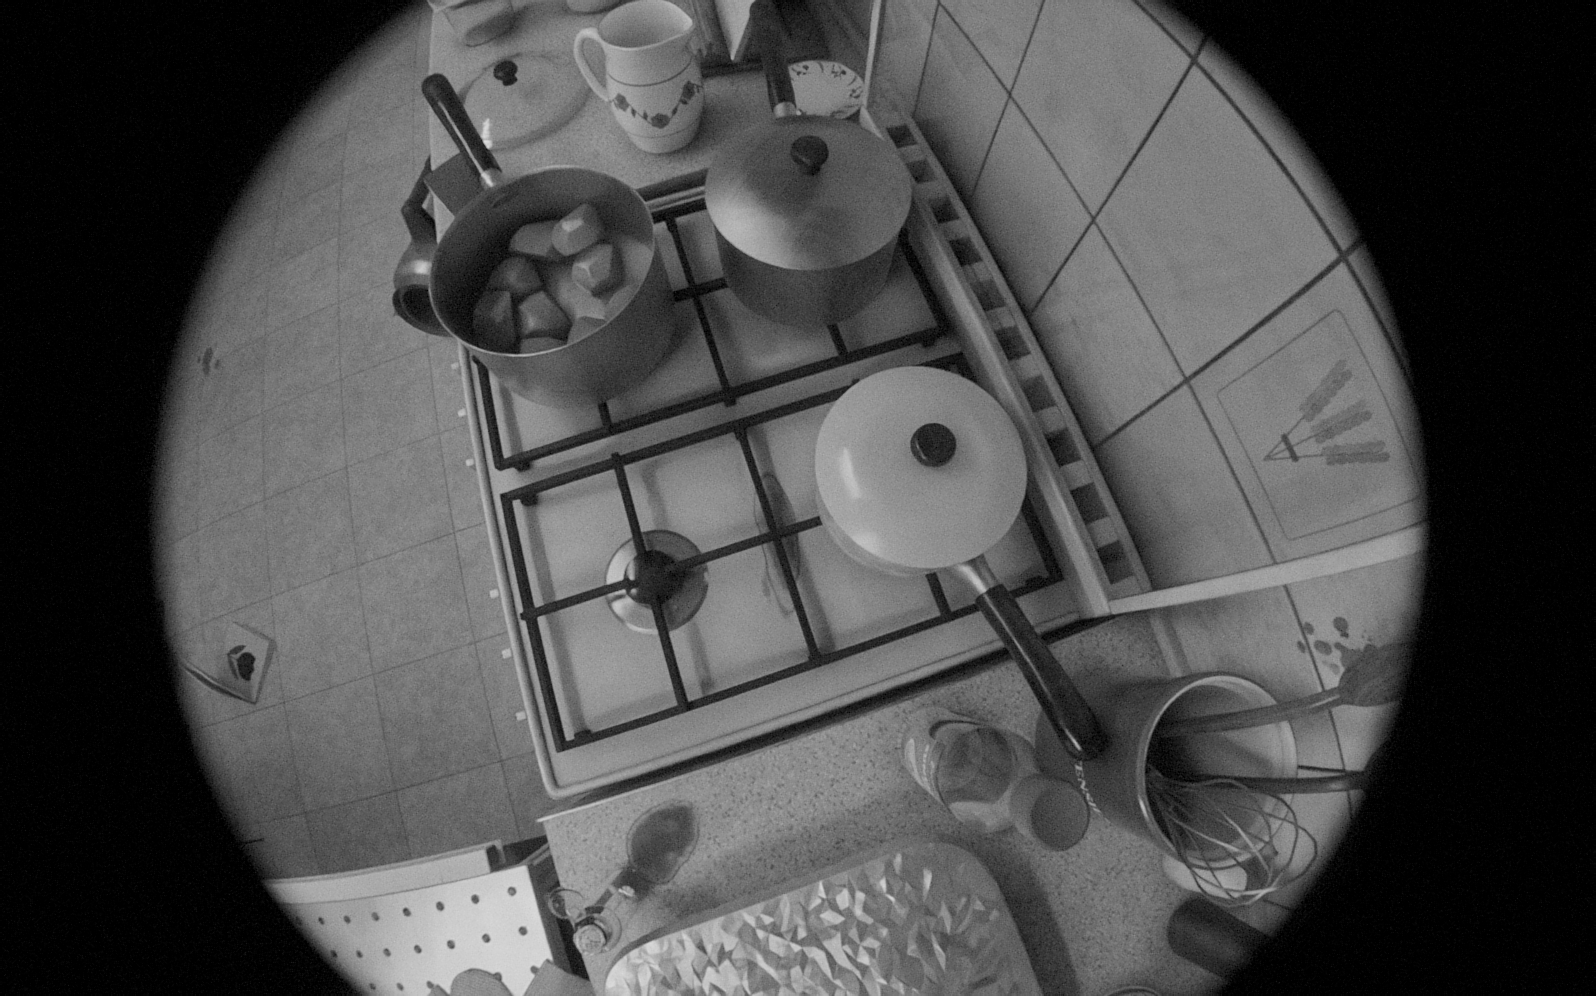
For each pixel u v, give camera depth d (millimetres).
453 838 1258
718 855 446
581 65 554
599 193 495
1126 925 427
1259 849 297
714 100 648
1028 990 361
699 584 515
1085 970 418
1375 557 209
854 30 666
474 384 570
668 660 467
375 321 1613
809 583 519
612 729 461
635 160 623
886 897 375
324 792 1276
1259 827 311
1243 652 399
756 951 363
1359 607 288
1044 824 239
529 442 554
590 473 521
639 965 371
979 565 414
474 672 1358
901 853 390
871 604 514
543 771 471
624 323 446
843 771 463
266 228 1735
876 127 569
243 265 1695
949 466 402
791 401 564
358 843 1247
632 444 553
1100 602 451
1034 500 528
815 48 659
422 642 1375
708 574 520
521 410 562
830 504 413
